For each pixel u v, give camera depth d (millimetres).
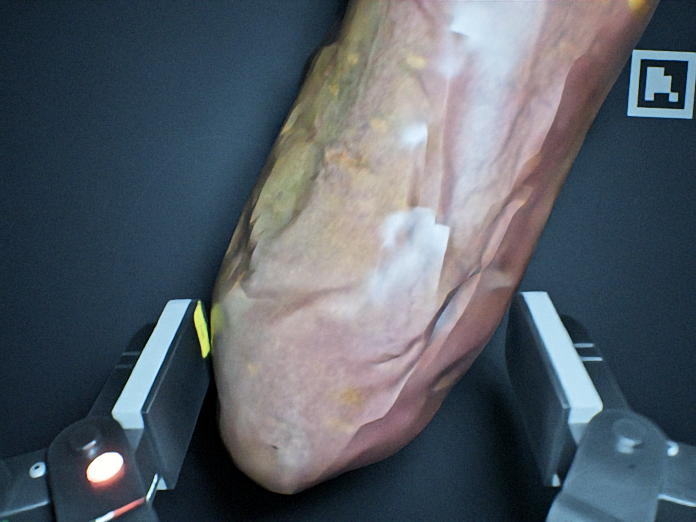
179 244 394
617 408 99
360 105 106
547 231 391
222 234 393
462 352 116
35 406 403
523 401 120
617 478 81
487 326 120
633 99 383
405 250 103
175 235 393
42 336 399
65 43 384
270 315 110
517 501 405
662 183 388
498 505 405
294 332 107
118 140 389
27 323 399
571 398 96
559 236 391
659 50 381
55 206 392
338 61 116
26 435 405
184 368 117
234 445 120
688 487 85
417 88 100
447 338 109
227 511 407
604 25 100
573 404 95
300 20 382
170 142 388
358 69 109
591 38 100
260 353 110
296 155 117
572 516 71
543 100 102
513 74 98
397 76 101
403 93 100
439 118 98
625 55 113
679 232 390
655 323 395
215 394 401
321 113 115
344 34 117
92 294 397
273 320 109
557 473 103
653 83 382
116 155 389
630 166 387
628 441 85
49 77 386
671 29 380
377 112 103
